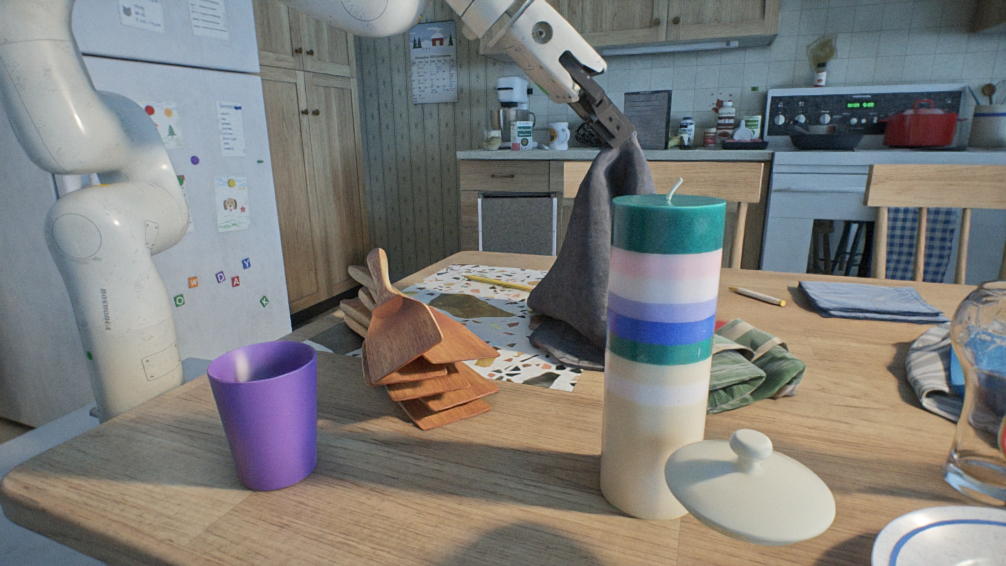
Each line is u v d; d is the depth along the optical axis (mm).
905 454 400
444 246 3405
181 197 687
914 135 2098
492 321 700
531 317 713
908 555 286
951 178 1000
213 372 368
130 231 573
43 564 468
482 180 2552
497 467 395
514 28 510
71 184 1439
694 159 2153
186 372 855
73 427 695
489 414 470
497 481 379
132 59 1587
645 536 325
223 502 361
